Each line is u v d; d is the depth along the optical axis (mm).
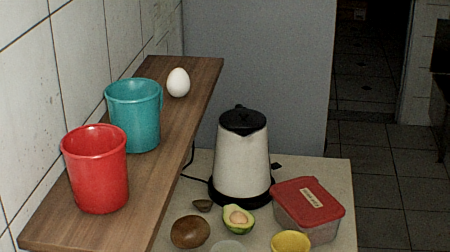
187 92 960
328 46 1440
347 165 1526
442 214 2504
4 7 572
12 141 617
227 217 1274
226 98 1567
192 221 1204
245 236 1263
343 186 1436
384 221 2474
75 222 658
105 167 637
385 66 4138
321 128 1568
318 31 1424
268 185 1371
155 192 715
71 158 630
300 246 1141
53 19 700
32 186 676
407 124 3287
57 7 708
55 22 707
